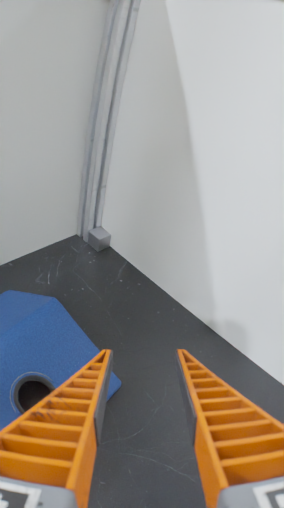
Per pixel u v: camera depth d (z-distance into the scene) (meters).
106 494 0.339
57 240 0.725
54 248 0.707
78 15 0.424
